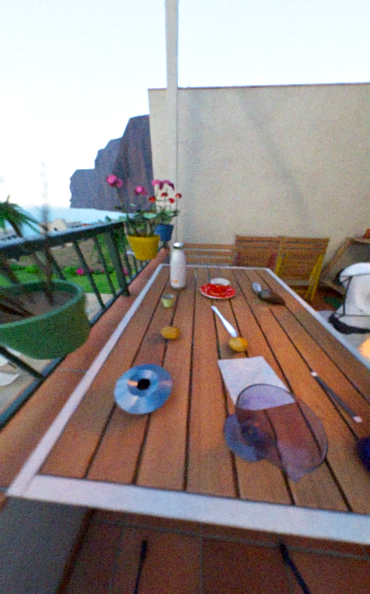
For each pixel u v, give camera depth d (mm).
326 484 239
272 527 207
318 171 1347
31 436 351
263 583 474
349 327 571
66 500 223
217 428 297
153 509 218
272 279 909
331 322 620
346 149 1247
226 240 1801
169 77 930
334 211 1531
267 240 1712
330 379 385
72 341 279
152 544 526
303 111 1138
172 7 789
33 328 208
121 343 475
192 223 1707
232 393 351
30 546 338
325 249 1702
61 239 407
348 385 373
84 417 309
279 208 1551
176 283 743
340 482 241
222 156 1331
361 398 348
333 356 445
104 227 590
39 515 354
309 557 511
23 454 326
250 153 1306
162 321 567
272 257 1894
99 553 511
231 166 1369
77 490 231
